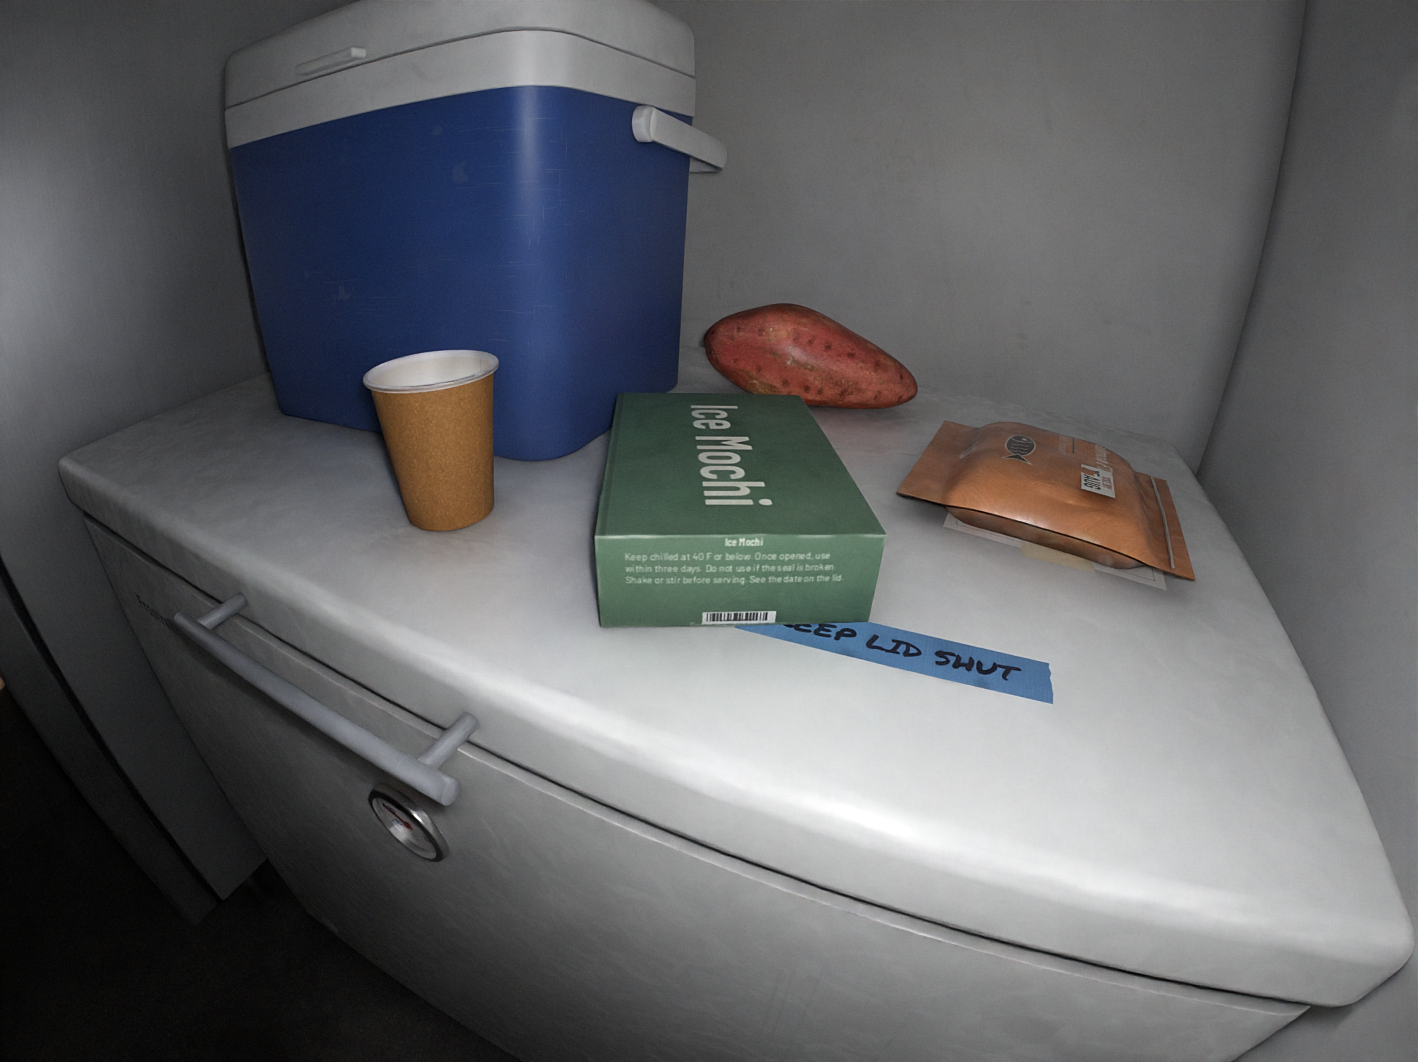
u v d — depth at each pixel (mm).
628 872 301
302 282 457
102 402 525
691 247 812
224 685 467
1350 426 357
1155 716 255
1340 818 195
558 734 259
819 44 627
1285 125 463
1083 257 628
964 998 249
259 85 377
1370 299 334
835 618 309
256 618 351
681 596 294
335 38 340
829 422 559
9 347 415
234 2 495
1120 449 559
